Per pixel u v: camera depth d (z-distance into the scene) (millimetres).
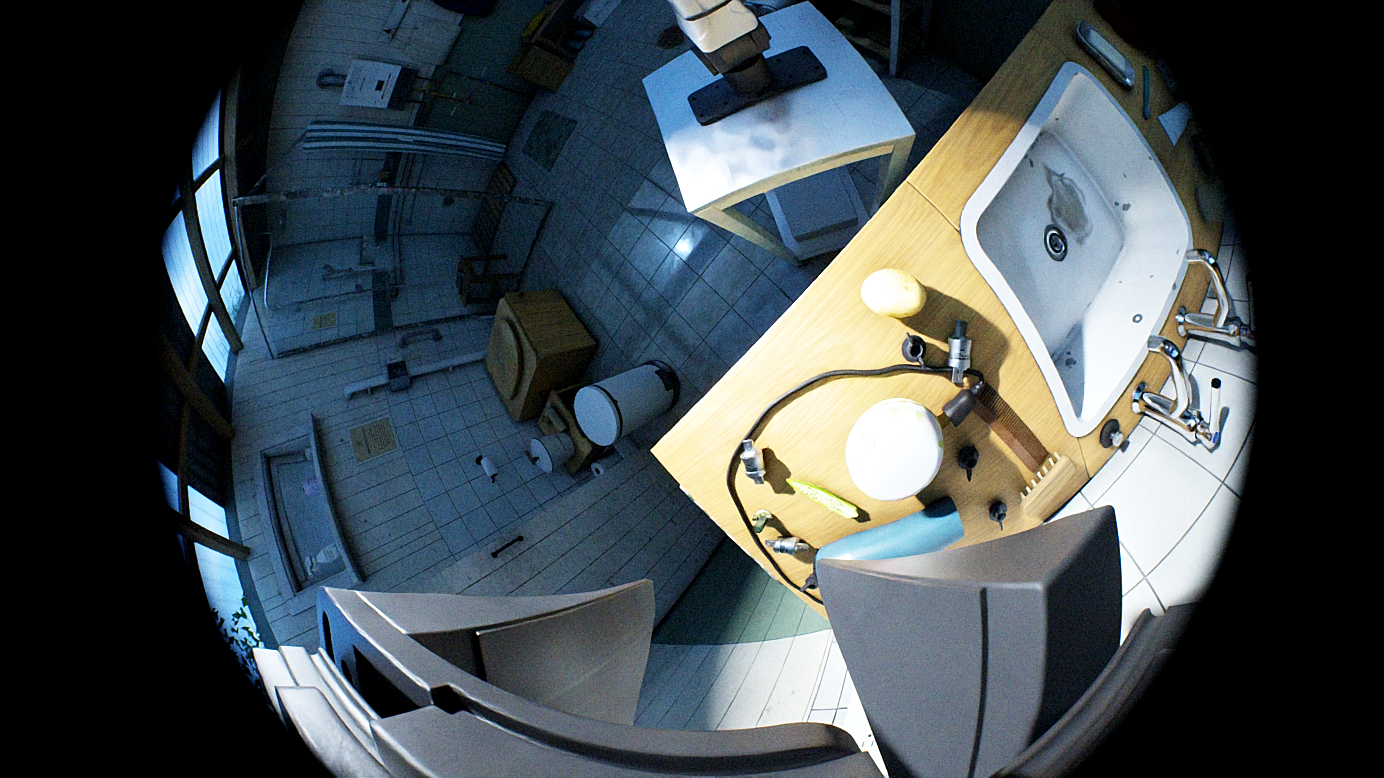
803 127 280
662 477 1434
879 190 437
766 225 1125
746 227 504
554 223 1696
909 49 520
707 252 1267
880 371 291
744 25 145
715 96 307
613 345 1623
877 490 242
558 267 1738
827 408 334
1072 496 157
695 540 1261
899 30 401
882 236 265
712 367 1369
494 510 1141
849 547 294
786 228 956
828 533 359
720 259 1247
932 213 230
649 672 545
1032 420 201
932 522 242
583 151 1481
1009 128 138
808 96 263
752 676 368
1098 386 144
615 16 1126
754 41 171
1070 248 197
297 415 461
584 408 1184
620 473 1297
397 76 541
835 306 308
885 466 234
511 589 634
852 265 289
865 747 91
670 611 919
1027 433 204
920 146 739
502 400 1614
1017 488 214
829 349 320
